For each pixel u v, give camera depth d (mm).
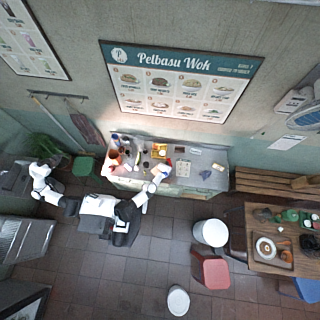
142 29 903
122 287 2194
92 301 2132
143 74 1148
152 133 1888
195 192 2283
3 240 1726
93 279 2222
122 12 842
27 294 1837
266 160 2127
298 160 2016
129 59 1057
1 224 1771
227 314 2106
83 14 874
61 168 2540
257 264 1674
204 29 864
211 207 2609
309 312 2128
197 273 2269
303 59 935
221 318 2090
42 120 1947
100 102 1510
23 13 891
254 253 1708
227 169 1900
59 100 1562
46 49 1070
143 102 1407
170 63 1045
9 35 1016
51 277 2222
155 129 1803
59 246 2364
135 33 926
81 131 1974
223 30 856
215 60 989
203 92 1223
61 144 2539
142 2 794
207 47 944
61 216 2518
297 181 2205
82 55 1096
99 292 2169
